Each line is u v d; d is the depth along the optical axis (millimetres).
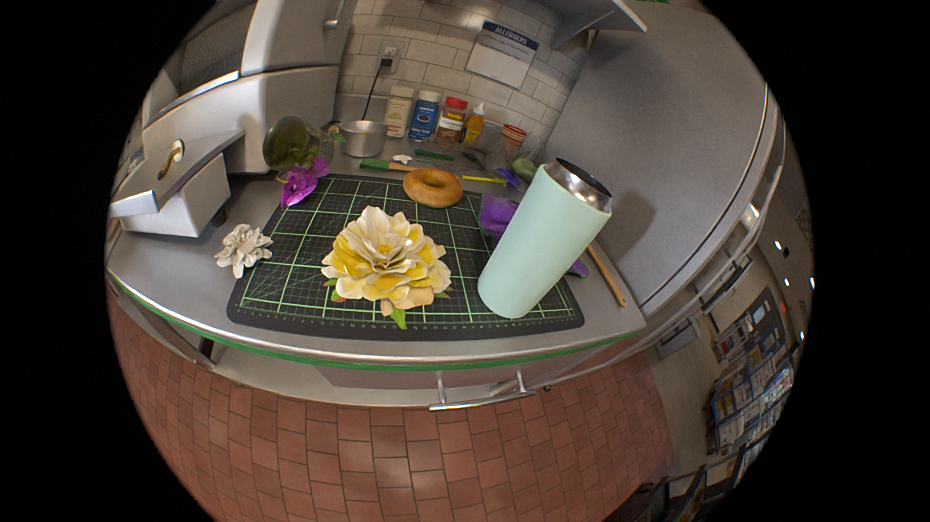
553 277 194
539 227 168
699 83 142
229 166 213
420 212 332
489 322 235
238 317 137
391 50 442
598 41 385
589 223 148
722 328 2603
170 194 72
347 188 321
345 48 399
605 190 165
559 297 297
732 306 2395
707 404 1081
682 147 257
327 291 197
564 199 145
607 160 479
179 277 113
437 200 329
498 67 533
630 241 421
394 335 192
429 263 234
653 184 351
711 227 218
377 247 213
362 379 241
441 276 237
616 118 423
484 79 568
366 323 191
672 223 311
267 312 156
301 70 228
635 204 405
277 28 95
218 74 120
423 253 241
